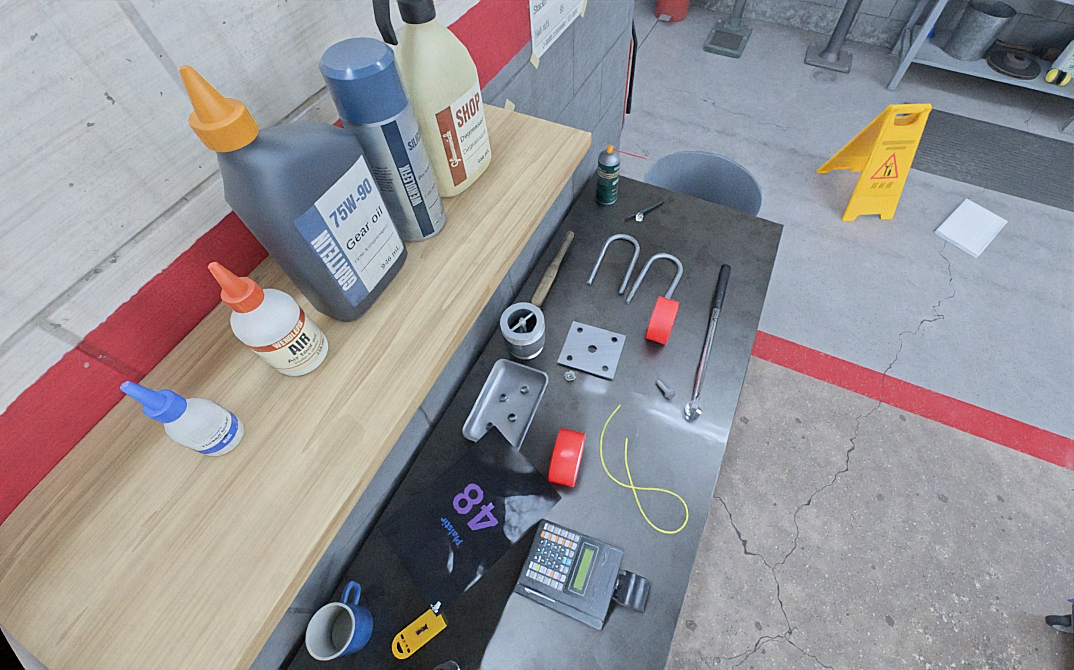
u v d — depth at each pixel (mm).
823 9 3673
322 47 495
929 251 2517
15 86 294
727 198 2048
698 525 958
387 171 446
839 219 2642
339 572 922
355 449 403
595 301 1262
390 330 469
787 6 3758
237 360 449
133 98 358
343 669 822
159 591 343
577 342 1180
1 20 273
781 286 2380
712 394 1117
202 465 394
